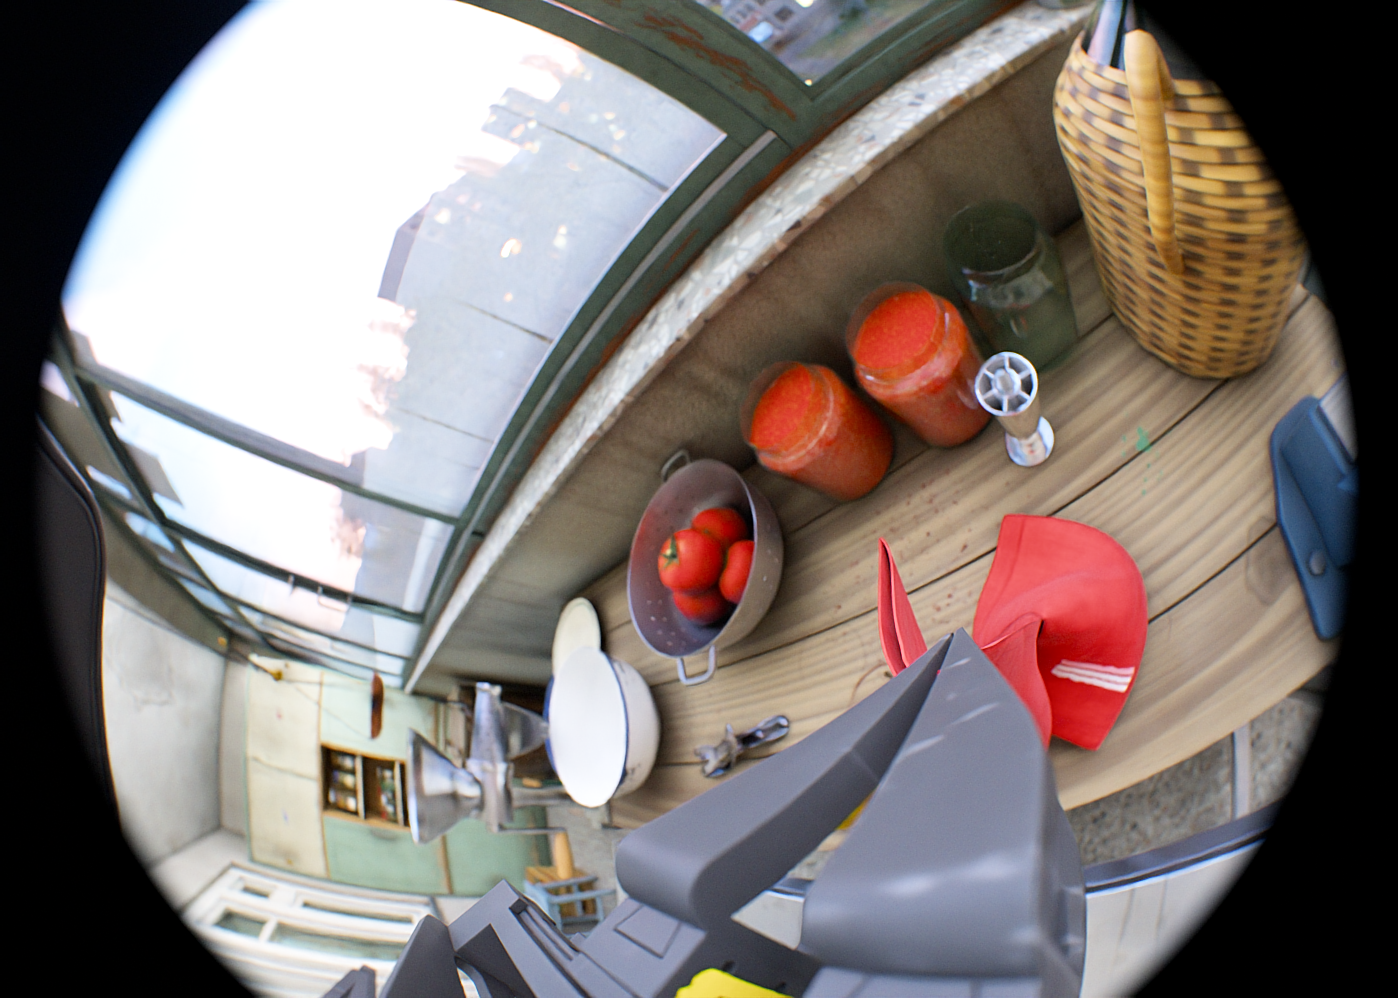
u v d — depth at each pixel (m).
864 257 0.307
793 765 0.054
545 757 1.505
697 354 0.390
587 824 1.904
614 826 0.541
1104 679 0.149
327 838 1.172
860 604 0.356
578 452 0.434
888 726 0.057
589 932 1.258
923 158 0.221
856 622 0.353
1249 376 0.088
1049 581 0.210
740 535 0.456
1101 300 0.210
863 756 0.052
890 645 0.119
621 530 0.645
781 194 0.272
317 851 1.070
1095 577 0.158
